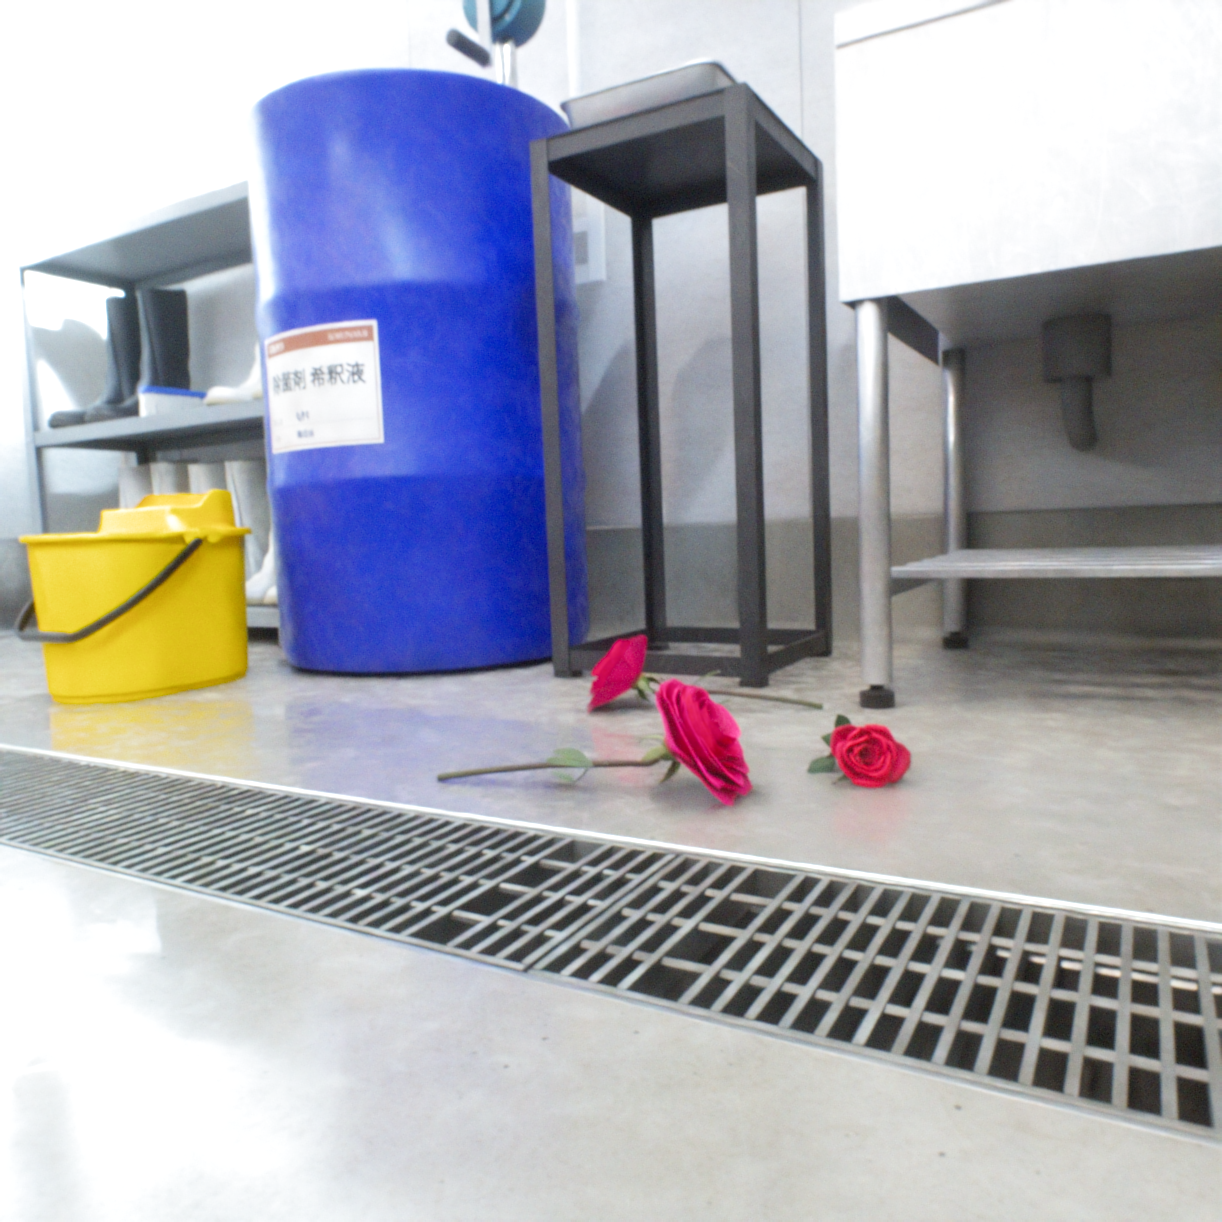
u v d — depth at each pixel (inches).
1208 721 40.32
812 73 68.63
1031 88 39.51
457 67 83.74
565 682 57.07
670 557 77.74
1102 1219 12.39
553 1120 14.95
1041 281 44.49
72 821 32.60
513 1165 13.92
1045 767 34.20
